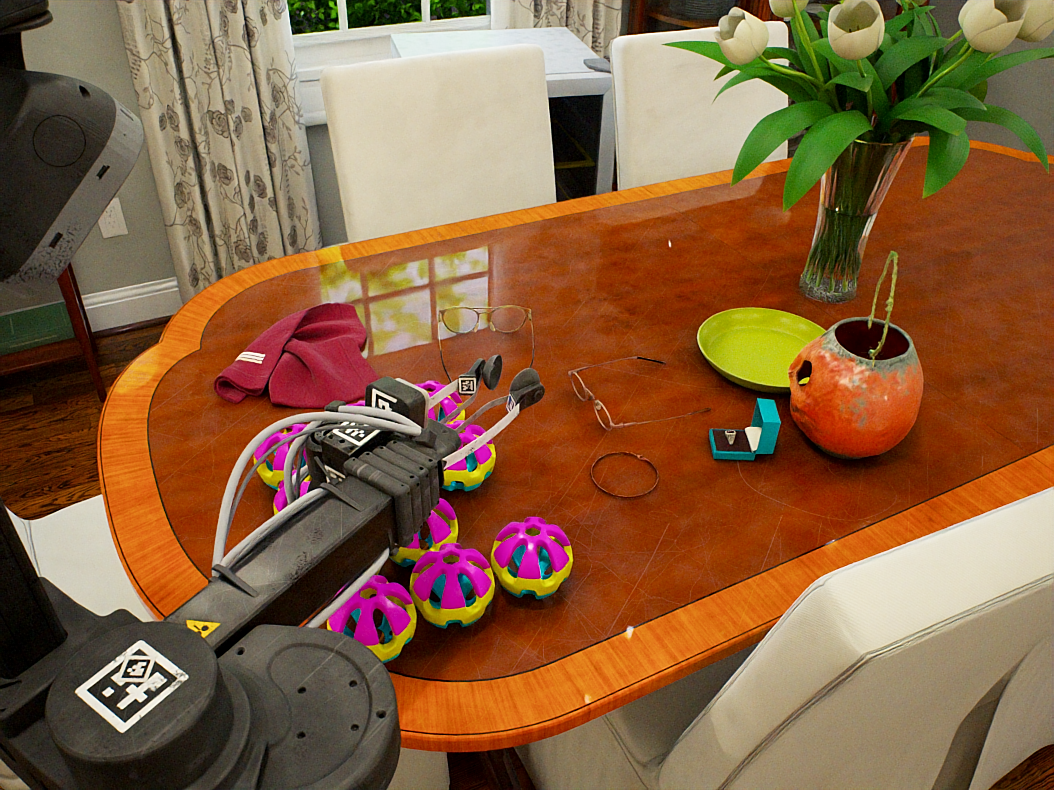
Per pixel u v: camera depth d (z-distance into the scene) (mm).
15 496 2066
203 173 2363
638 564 946
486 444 1023
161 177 2335
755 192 1749
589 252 1519
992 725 1342
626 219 1629
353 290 1391
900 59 1162
